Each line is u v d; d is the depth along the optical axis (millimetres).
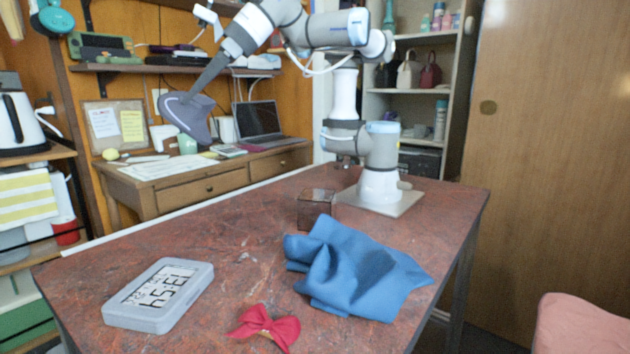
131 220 1360
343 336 384
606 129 889
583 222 974
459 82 1635
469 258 950
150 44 1209
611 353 462
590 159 928
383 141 755
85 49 1033
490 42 1019
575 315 505
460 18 1486
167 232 654
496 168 1097
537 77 962
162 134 1302
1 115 961
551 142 978
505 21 980
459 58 1549
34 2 1009
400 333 388
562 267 1040
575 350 478
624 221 912
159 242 613
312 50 612
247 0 1392
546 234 1047
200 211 760
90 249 588
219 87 1589
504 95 1029
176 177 1015
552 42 920
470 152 1140
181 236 636
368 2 1760
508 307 1184
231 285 482
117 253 573
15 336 1035
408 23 2022
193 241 616
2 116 963
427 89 1713
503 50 1002
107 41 1095
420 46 2008
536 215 1052
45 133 1329
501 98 1037
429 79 1724
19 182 929
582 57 886
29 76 1402
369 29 558
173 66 1215
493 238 1160
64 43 1069
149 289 442
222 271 518
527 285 1123
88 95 1151
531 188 1043
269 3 518
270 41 1483
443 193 879
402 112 2193
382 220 708
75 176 1086
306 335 386
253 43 533
